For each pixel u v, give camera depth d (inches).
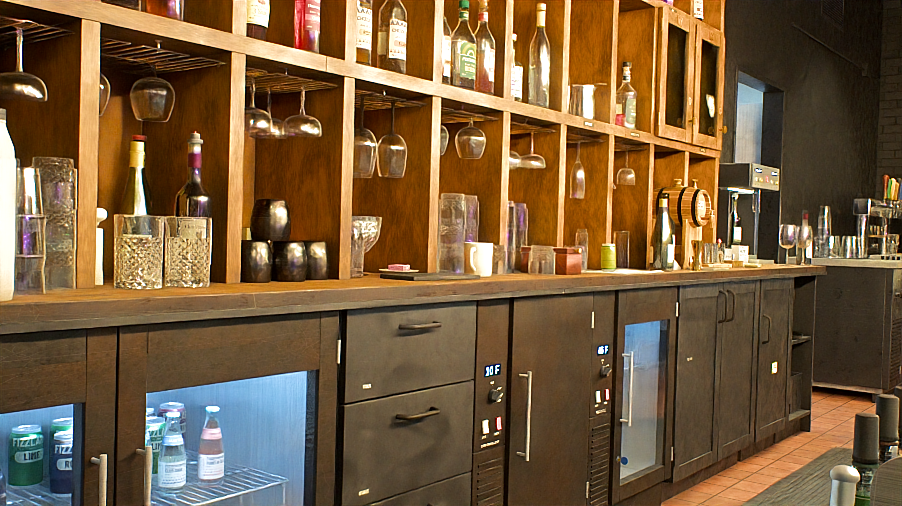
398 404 81.94
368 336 78.42
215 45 73.82
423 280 88.47
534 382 100.28
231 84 75.40
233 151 75.81
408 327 81.13
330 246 87.15
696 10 157.89
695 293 135.53
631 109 138.07
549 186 118.95
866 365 225.18
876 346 223.74
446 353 87.34
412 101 94.73
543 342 101.48
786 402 172.70
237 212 76.39
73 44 65.35
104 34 69.97
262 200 79.29
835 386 231.49
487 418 94.09
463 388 89.76
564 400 105.68
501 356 95.73
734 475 152.12
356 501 77.99
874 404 223.16
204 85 77.62
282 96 91.48
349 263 87.45
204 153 77.61
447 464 88.13
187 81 79.13
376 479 79.95
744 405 154.94
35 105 68.79
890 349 221.88
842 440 181.49
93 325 56.32
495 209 107.97
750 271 151.88
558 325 103.95
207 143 77.35
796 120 243.62
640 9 140.21
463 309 89.26
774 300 165.51
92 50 65.37
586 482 110.65
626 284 114.78
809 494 141.34
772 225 235.27
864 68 296.07
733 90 206.07
